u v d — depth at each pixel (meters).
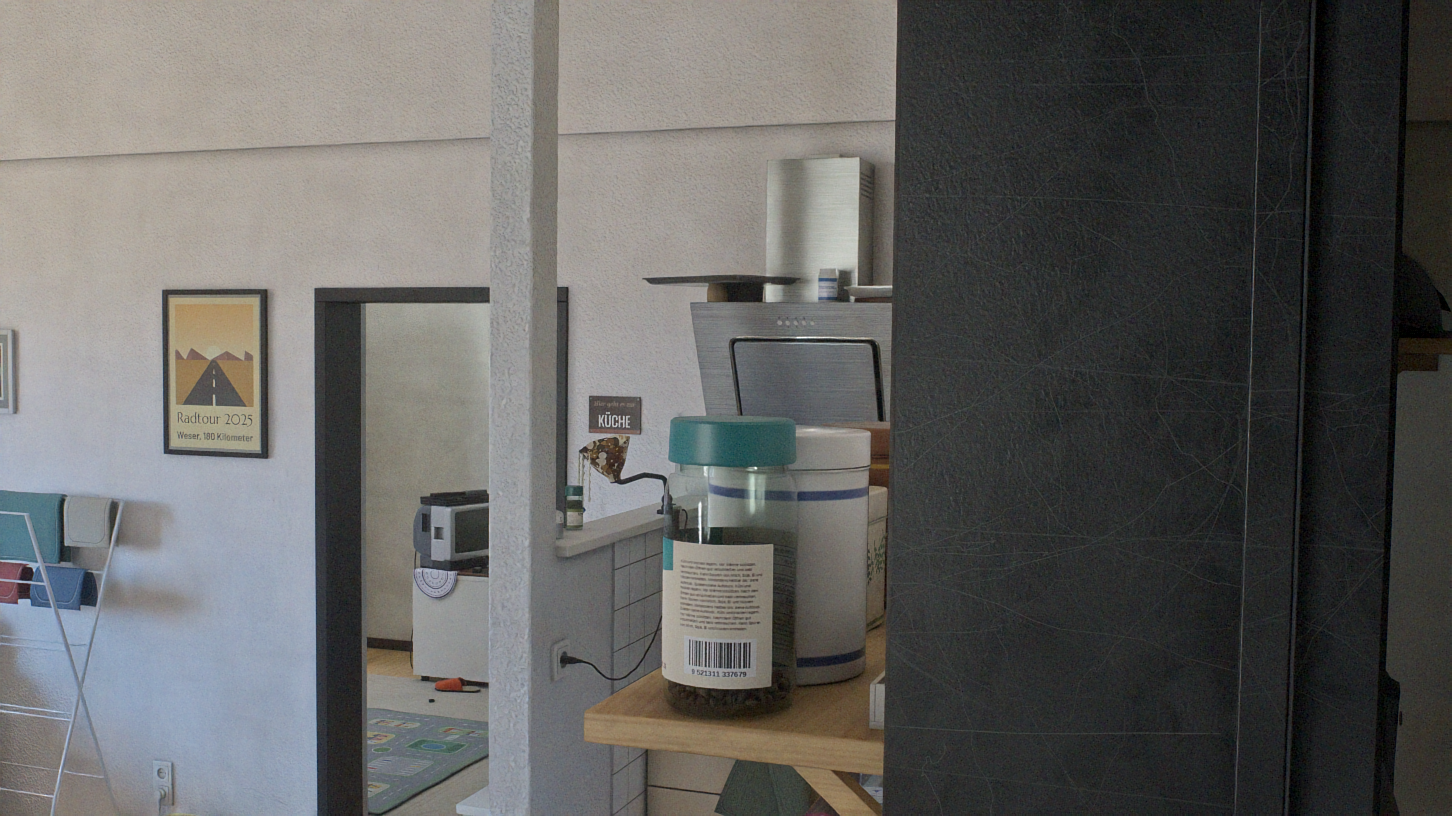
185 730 4.783
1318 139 0.550
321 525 4.545
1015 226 0.591
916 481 0.610
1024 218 0.590
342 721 4.656
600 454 3.343
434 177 4.360
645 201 4.131
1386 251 0.544
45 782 5.004
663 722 0.753
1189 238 0.568
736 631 0.748
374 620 8.372
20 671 5.018
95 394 4.843
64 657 4.946
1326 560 0.557
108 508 4.717
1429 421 4.399
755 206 4.020
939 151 0.600
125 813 4.889
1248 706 0.558
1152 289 0.574
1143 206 0.573
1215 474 0.569
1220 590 0.571
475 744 6.349
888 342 3.623
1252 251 0.550
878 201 3.901
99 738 4.911
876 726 0.737
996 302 0.595
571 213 4.212
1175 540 0.575
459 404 8.111
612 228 4.170
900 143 0.605
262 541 4.639
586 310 4.210
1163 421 0.575
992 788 0.605
